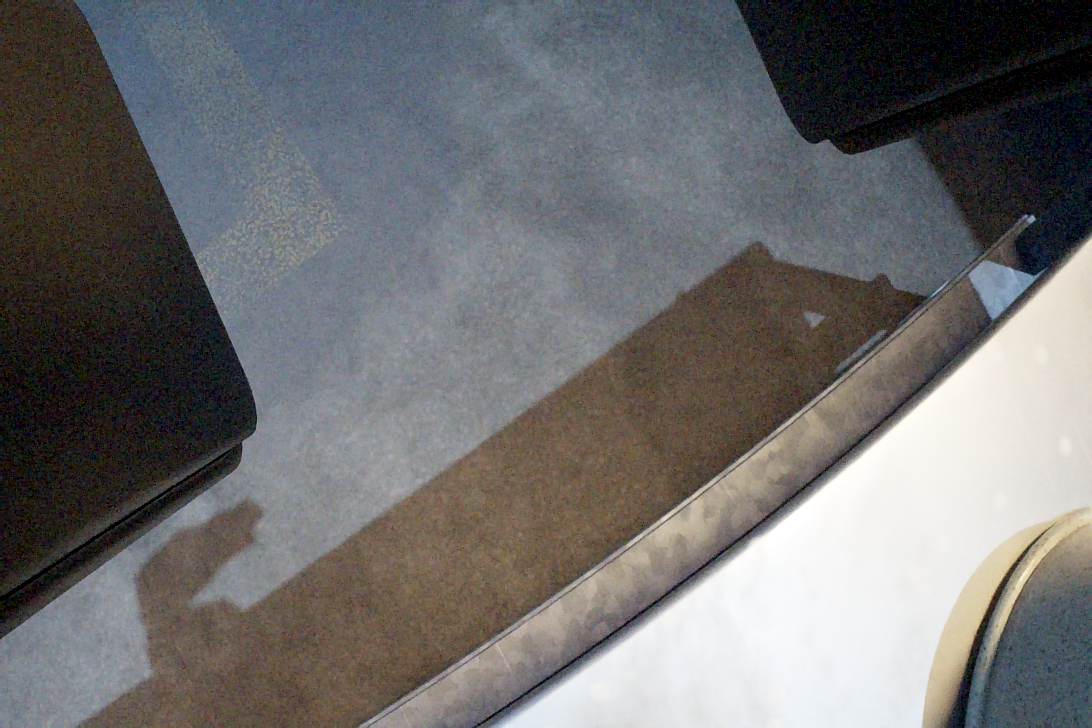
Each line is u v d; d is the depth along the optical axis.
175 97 1.130
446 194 1.002
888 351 0.607
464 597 0.975
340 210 1.045
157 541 1.102
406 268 1.015
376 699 1.002
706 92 0.898
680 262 0.907
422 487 0.998
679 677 0.206
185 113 1.123
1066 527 0.160
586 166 0.948
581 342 0.944
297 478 1.047
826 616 0.193
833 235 0.841
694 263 0.902
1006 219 0.751
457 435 0.987
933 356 0.591
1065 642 0.136
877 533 0.188
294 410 1.052
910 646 0.183
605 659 0.213
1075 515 0.159
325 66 1.061
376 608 1.008
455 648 0.976
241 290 1.082
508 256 0.976
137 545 1.111
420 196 1.013
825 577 0.193
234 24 1.107
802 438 0.635
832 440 0.625
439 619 0.983
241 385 0.050
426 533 0.993
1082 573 0.140
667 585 0.670
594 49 0.947
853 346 0.831
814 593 0.194
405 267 1.015
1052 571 0.154
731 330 0.885
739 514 0.652
